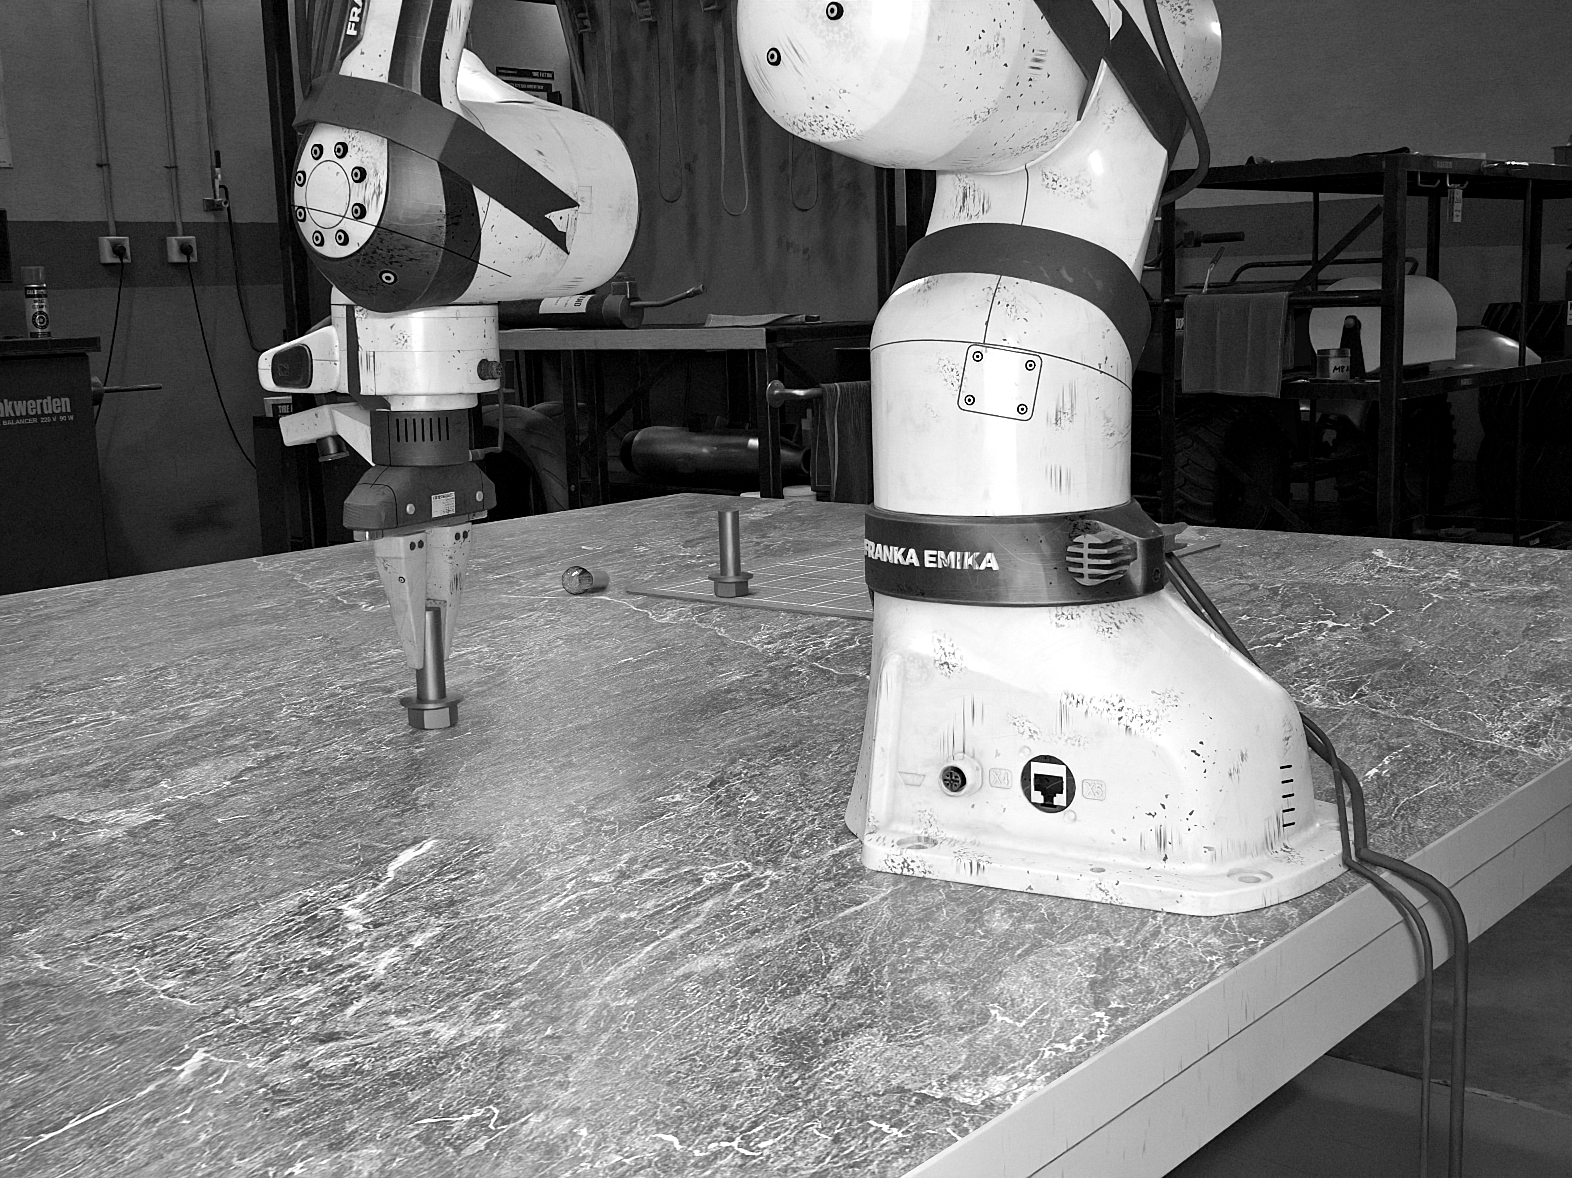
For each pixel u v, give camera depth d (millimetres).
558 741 981
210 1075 569
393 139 809
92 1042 598
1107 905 696
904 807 765
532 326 3164
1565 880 2891
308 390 989
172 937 695
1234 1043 658
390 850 796
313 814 856
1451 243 7233
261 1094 554
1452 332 4917
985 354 730
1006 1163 529
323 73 6506
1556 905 2780
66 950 685
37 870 784
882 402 767
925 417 745
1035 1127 540
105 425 6014
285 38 3762
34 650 1296
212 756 973
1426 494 6005
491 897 729
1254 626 1237
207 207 6202
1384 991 760
